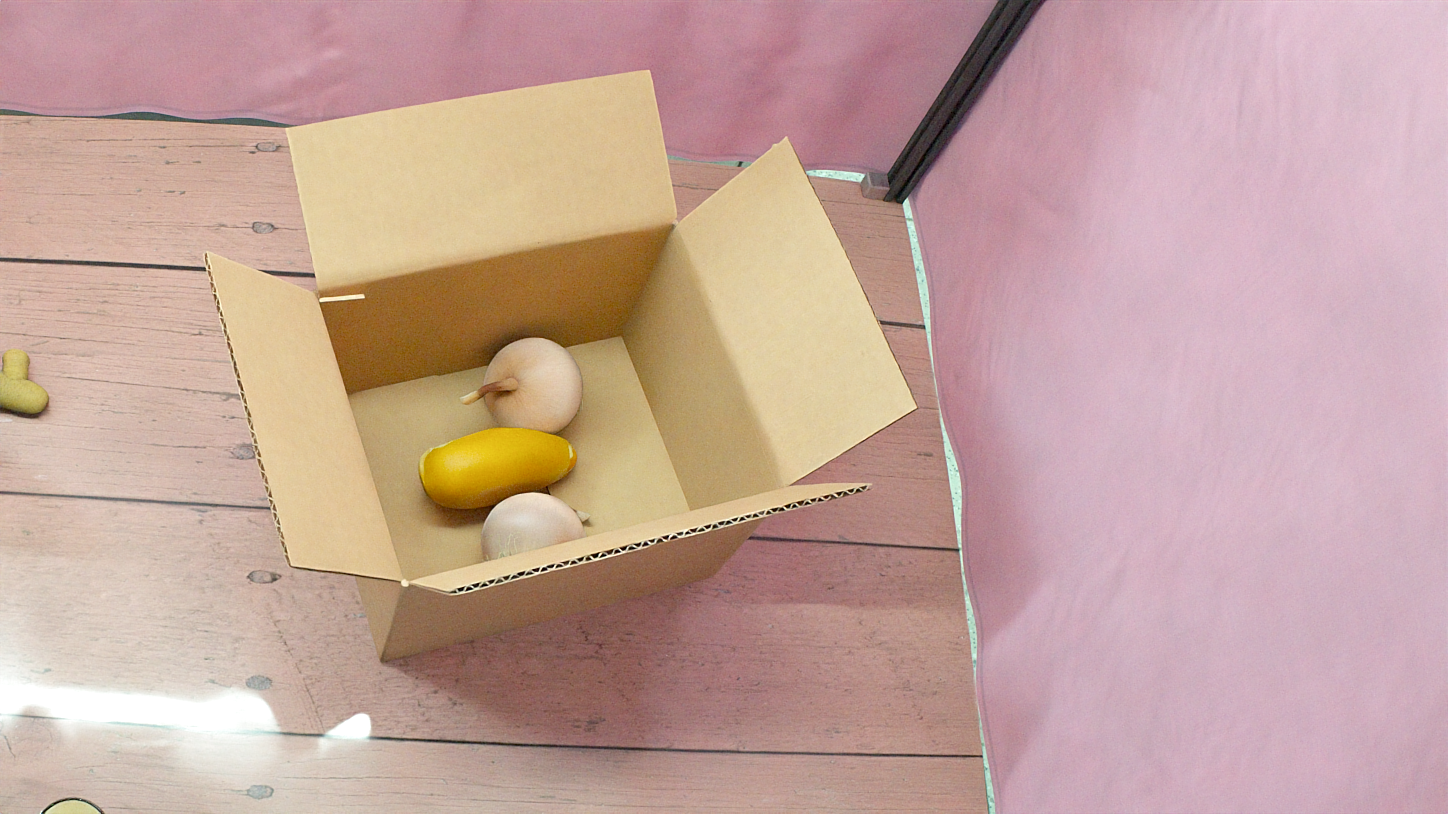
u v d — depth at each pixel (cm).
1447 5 49.7
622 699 94.3
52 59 103.8
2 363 101.3
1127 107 78.1
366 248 86.2
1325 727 58.4
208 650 93.8
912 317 108.1
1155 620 74.0
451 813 90.5
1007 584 93.2
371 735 92.3
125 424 99.9
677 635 96.3
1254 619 64.7
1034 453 90.5
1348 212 57.6
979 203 100.0
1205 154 69.8
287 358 80.1
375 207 85.7
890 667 96.3
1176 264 73.8
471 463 92.3
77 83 106.6
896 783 93.0
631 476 100.1
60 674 92.5
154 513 97.4
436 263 87.5
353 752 91.7
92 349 102.1
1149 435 75.5
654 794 91.8
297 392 79.2
